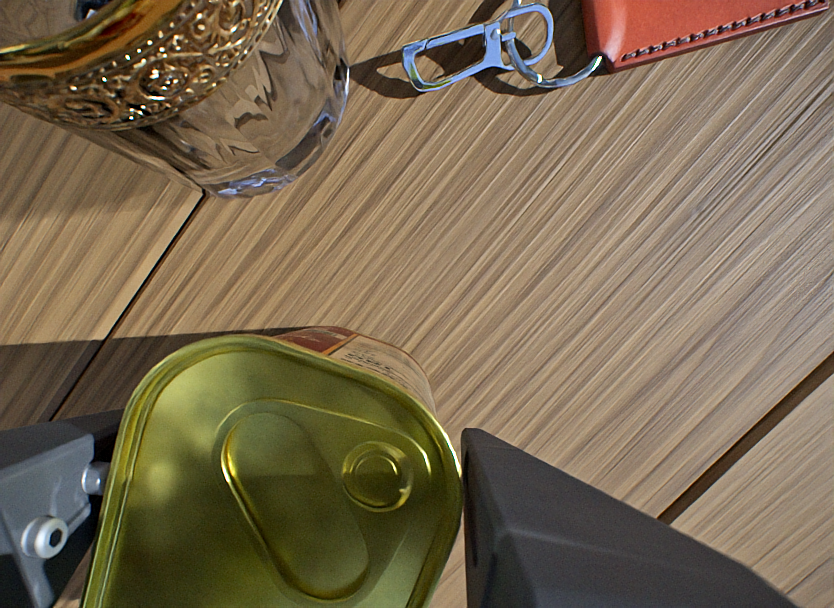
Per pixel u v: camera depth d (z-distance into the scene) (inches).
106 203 5.96
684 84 5.26
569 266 5.70
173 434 3.08
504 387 6.03
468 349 5.97
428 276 5.84
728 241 5.52
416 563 3.12
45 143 5.88
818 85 5.17
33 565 2.70
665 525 2.30
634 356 5.84
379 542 3.04
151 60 2.65
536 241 5.68
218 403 3.02
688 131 5.34
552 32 5.04
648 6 5.02
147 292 6.13
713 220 5.49
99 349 6.48
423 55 5.39
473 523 3.11
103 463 3.20
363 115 5.56
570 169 5.50
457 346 5.97
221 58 2.98
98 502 3.24
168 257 6.03
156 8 2.37
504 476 2.84
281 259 5.93
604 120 5.38
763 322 5.66
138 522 3.21
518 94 5.40
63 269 6.16
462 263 5.79
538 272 5.74
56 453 2.83
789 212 5.42
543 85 5.21
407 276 5.86
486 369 6.00
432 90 5.33
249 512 3.14
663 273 5.64
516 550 1.98
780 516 6.07
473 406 6.10
